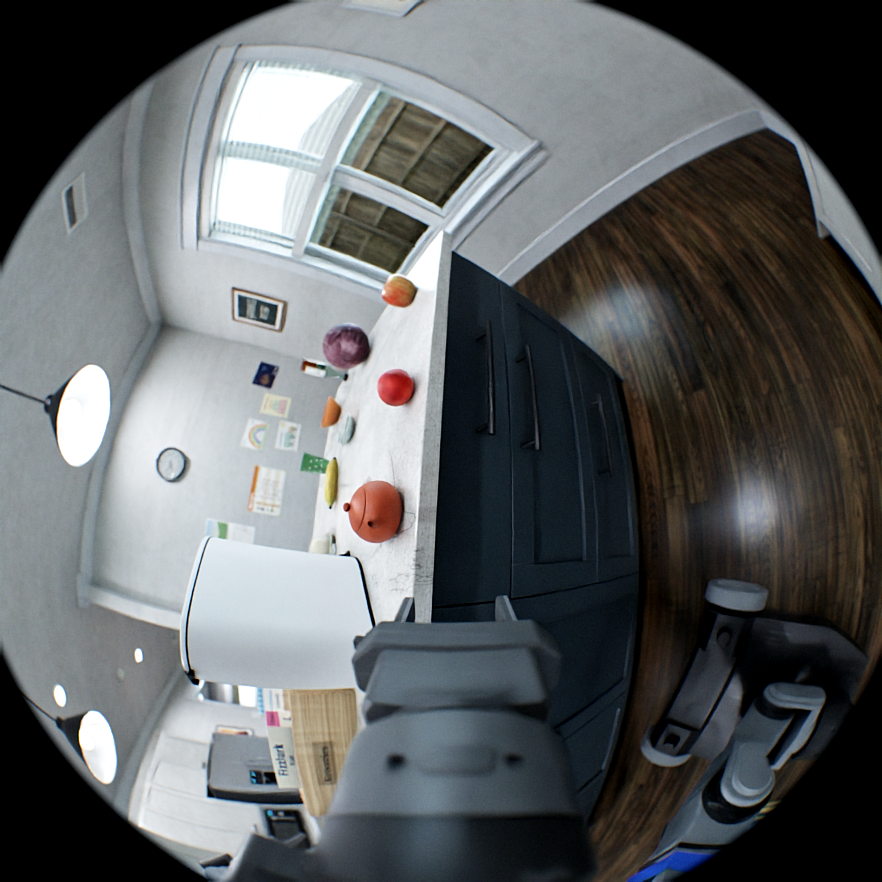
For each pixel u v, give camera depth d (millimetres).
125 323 1326
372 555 464
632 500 798
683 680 445
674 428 819
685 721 371
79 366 876
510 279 1783
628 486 800
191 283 1566
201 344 2170
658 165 708
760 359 532
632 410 981
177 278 1464
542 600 477
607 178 926
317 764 315
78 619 782
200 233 1162
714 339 688
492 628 145
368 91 557
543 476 568
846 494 229
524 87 518
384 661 120
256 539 2171
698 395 747
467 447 463
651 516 841
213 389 2198
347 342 779
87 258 510
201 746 1209
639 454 929
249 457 2298
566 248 1405
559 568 522
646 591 780
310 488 2562
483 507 451
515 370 592
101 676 800
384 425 547
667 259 840
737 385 615
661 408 873
